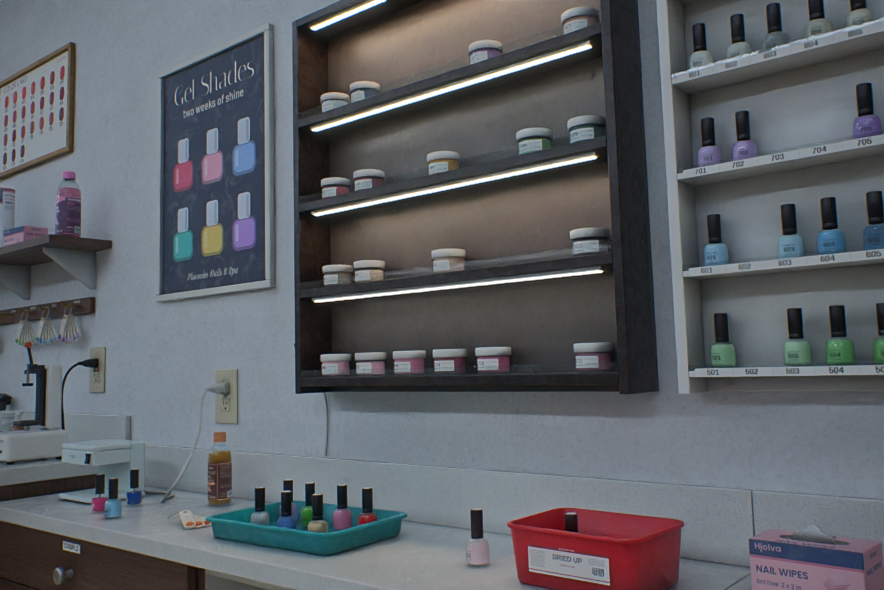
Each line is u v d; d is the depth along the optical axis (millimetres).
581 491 1222
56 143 2429
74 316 2306
